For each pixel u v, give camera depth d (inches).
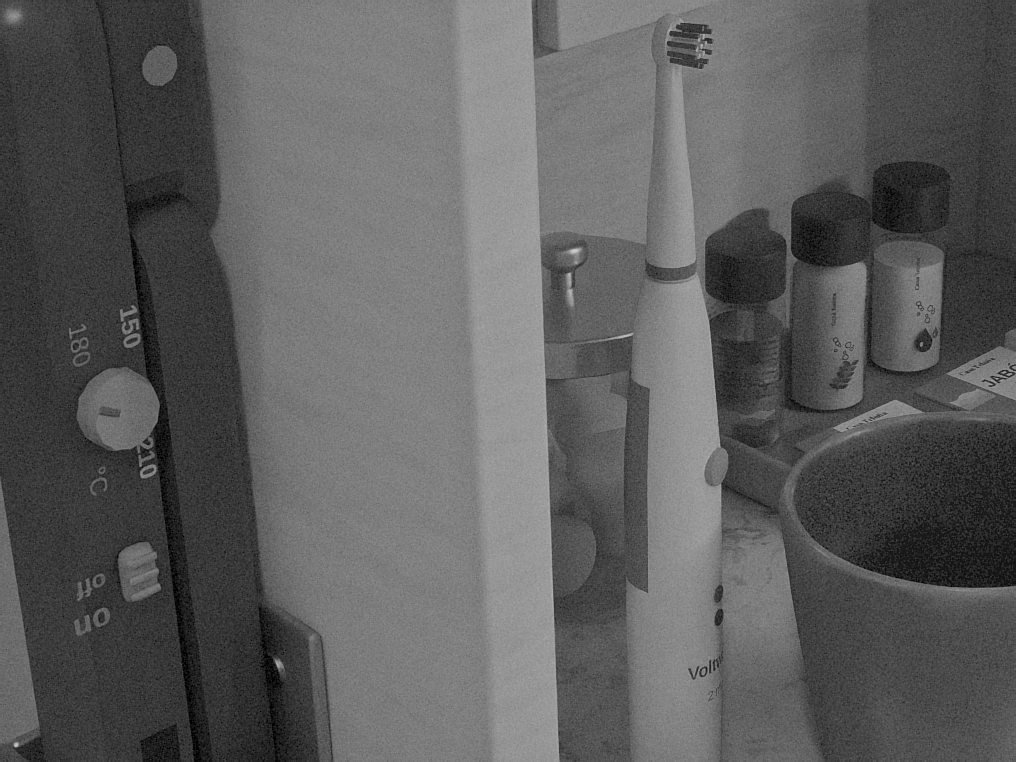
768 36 35.33
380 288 15.56
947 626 24.93
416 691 16.88
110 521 16.47
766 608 31.65
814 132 36.73
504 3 14.22
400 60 14.57
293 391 16.86
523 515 15.78
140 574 16.57
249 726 17.98
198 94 16.55
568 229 33.84
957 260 39.49
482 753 16.46
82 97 15.22
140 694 17.16
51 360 15.85
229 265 16.98
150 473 16.56
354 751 17.88
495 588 15.83
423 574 16.30
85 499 16.34
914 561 28.78
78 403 15.93
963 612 24.79
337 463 16.71
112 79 15.38
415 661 16.76
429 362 15.39
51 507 16.61
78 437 16.12
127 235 15.80
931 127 38.63
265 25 15.61
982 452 28.33
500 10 14.22
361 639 17.25
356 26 14.81
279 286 16.54
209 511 17.04
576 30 32.09
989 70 39.02
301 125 15.66
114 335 15.99
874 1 36.68
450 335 15.11
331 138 15.43
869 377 37.31
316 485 17.03
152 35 15.45
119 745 17.26
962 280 39.67
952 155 39.24
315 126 15.53
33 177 15.27
